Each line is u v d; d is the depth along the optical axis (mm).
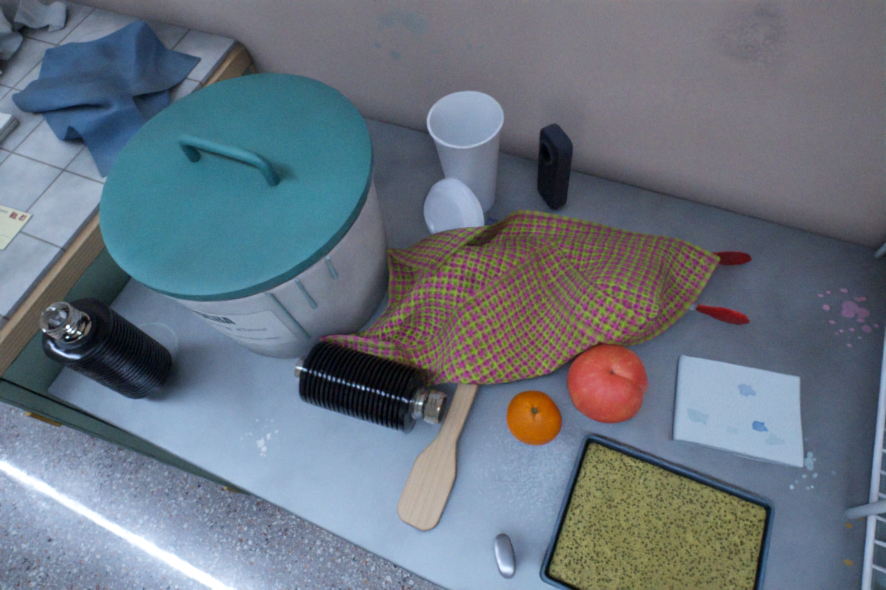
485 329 639
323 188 547
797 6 500
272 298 543
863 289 671
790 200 688
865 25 491
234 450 654
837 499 568
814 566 543
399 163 835
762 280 689
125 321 620
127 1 885
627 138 711
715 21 540
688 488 558
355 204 537
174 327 740
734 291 686
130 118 767
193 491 1436
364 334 692
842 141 593
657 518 549
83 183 743
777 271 693
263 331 609
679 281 680
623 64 622
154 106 775
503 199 785
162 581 1342
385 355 656
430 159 832
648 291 622
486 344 637
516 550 575
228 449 655
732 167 682
